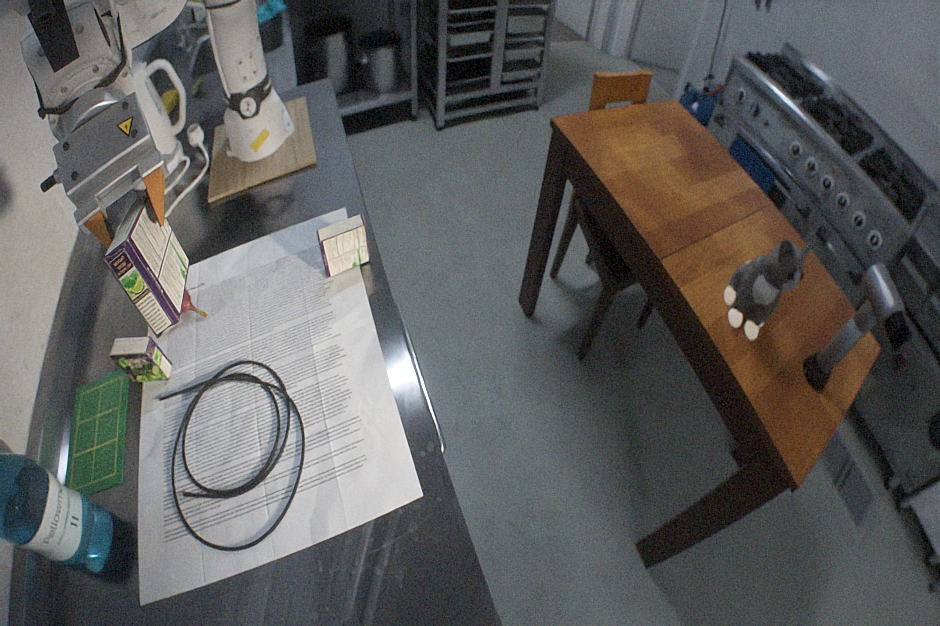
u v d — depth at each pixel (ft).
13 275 1.396
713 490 2.873
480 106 8.340
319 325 2.047
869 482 4.409
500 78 8.022
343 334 2.029
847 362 2.568
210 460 1.599
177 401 1.728
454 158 7.751
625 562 4.038
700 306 2.781
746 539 4.112
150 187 0.869
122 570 1.263
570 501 4.424
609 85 4.182
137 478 1.492
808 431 2.224
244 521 1.482
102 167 0.763
